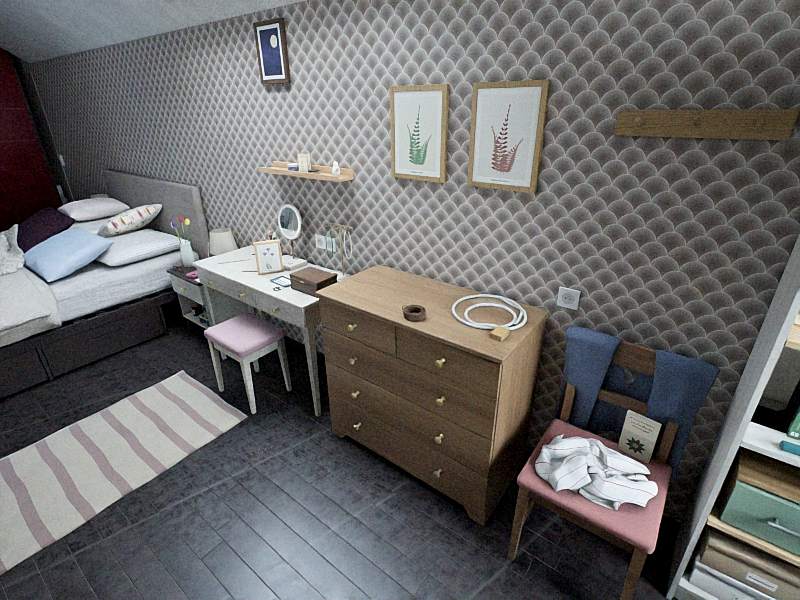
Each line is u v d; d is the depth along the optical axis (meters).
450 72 1.697
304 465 2.133
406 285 2.024
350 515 1.870
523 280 1.809
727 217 1.305
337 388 2.146
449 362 1.602
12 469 2.128
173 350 3.158
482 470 1.690
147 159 3.637
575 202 1.568
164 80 3.040
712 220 1.331
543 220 1.667
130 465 2.142
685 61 1.242
